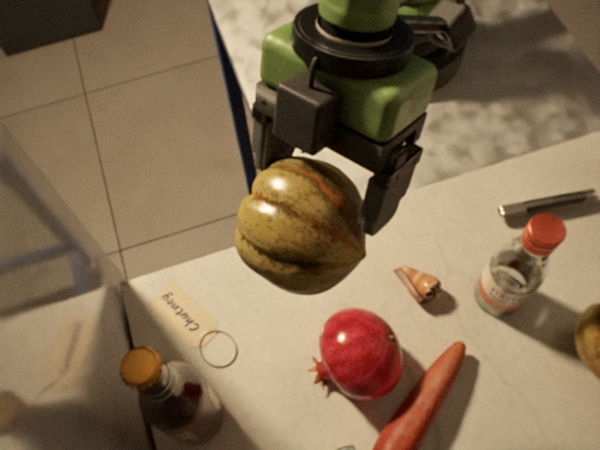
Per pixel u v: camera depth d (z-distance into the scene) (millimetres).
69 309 504
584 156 763
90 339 537
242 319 695
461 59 877
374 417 640
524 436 623
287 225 391
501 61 900
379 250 723
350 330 594
